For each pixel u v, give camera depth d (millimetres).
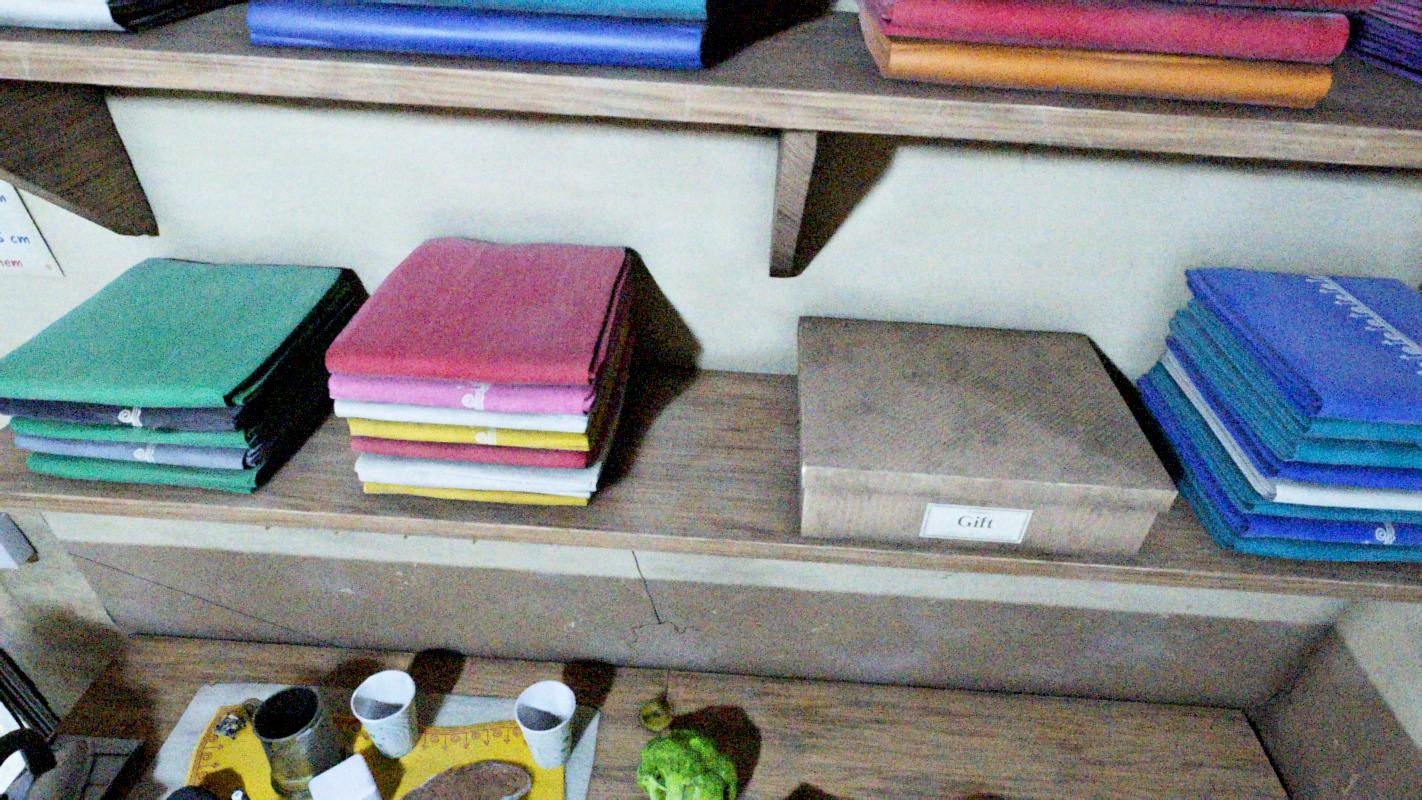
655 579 1126
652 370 893
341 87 468
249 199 802
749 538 690
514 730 1139
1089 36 450
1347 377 620
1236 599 1096
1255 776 1151
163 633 1257
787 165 547
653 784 1024
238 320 731
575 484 678
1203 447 744
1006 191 761
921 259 808
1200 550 705
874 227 790
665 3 456
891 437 677
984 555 687
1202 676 1204
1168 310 831
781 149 599
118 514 701
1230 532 699
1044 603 1119
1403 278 797
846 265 816
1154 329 845
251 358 687
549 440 659
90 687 1175
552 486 681
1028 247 795
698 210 787
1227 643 1154
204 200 805
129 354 681
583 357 631
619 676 1234
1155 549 703
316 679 1204
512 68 467
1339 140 460
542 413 644
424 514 694
